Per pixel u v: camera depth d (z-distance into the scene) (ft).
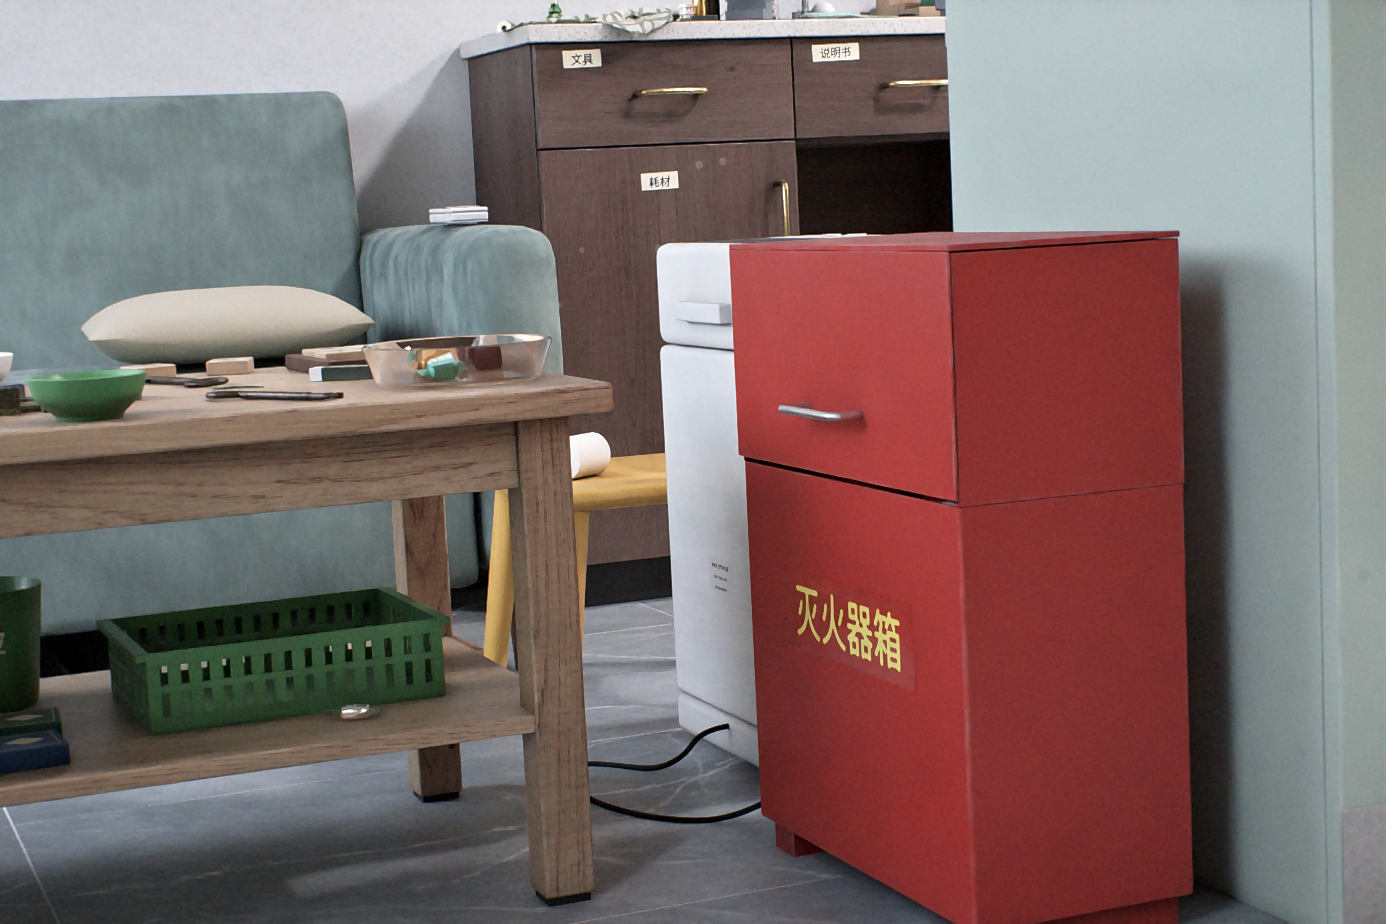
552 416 6.232
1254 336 5.926
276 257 10.847
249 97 10.943
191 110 10.782
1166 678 5.905
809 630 6.502
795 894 6.473
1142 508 5.831
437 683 6.695
